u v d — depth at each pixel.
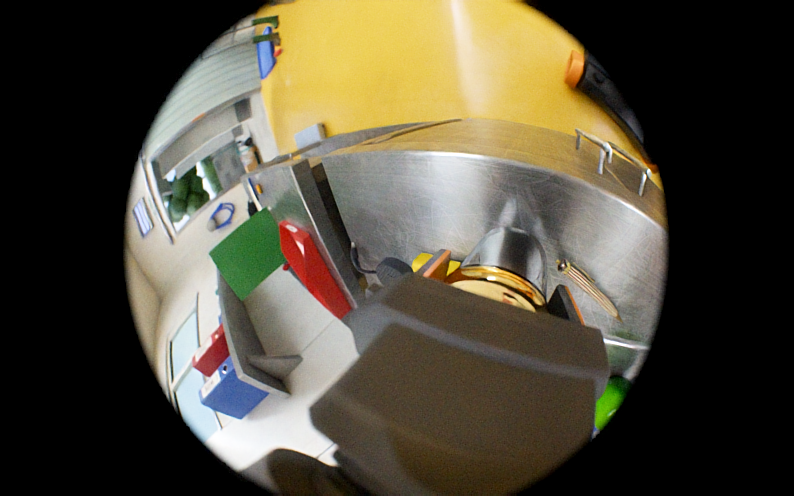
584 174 0.078
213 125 1.762
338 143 1.129
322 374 0.547
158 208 0.909
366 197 0.229
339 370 0.557
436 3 0.322
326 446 0.327
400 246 0.246
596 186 0.066
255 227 0.562
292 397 0.468
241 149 4.283
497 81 0.554
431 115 0.897
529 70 0.408
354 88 1.027
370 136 0.941
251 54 1.065
